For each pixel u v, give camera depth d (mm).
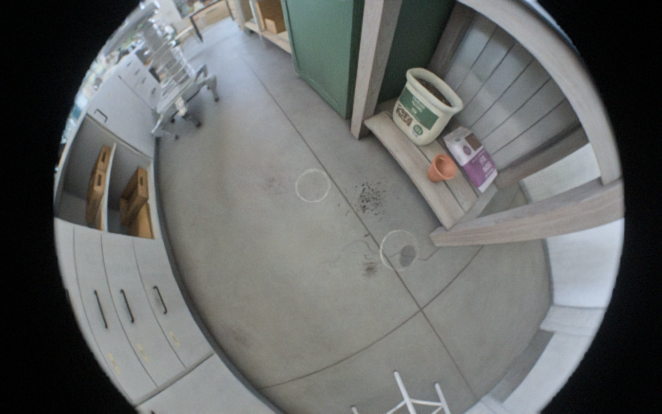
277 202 796
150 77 666
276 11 794
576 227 100
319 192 809
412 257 750
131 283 300
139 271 379
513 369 465
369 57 403
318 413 525
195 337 480
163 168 842
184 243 737
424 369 606
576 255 356
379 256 750
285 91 959
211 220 771
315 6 329
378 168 840
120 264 277
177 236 744
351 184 820
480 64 419
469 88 571
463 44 408
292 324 675
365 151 859
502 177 623
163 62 390
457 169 678
